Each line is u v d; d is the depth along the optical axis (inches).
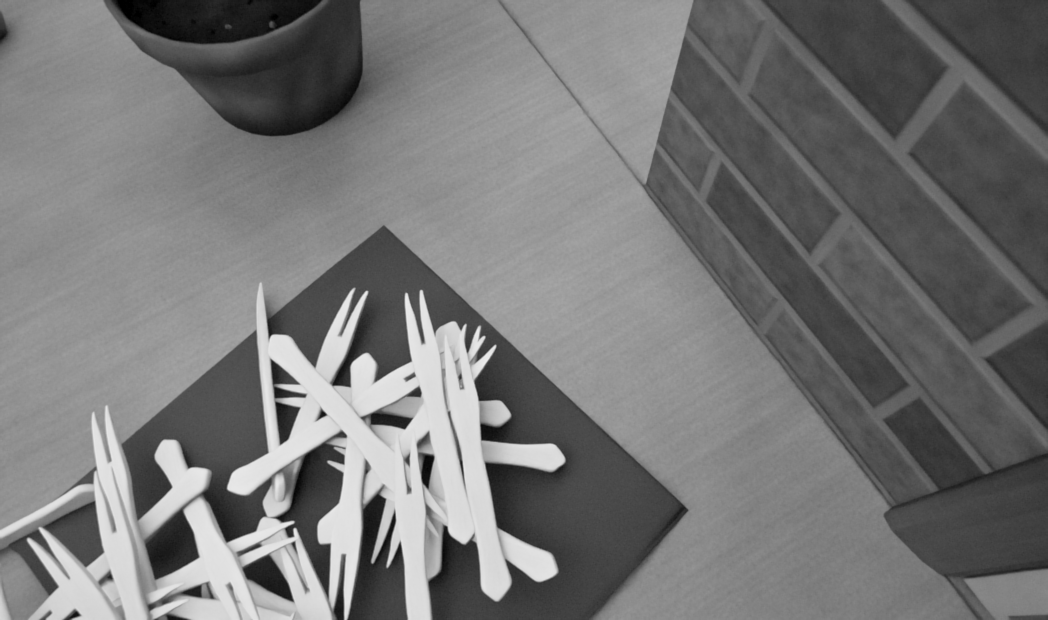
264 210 28.55
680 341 26.17
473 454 22.49
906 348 19.47
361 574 23.35
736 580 23.27
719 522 23.91
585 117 29.72
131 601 21.22
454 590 23.12
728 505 24.10
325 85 27.89
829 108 17.56
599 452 24.53
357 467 23.11
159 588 22.18
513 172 28.87
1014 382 16.70
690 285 26.94
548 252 27.57
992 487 18.31
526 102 30.04
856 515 23.88
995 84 13.48
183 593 23.26
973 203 15.24
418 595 21.83
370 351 25.98
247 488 22.79
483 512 21.99
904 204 16.96
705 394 25.46
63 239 28.33
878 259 18.70
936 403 19.51
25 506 24.70
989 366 17.14
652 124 29.50
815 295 21.98
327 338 25.49
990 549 19.86
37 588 23.74
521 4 31.89
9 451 25.39
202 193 28.90
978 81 13.76
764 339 26.16
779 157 20.20
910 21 14.40
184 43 23.57
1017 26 12.59
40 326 27.04
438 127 29.72
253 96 26.77
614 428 25.11
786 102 18.81
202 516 22.71
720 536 23.76
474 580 23.20
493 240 27.82
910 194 16.65
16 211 28.83
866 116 16.65
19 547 23.89
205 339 26.69
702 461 24.63
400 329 26.32
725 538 23.73
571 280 27.14
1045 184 13.60
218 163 29.38
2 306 27.37
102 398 25.99
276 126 28.98
